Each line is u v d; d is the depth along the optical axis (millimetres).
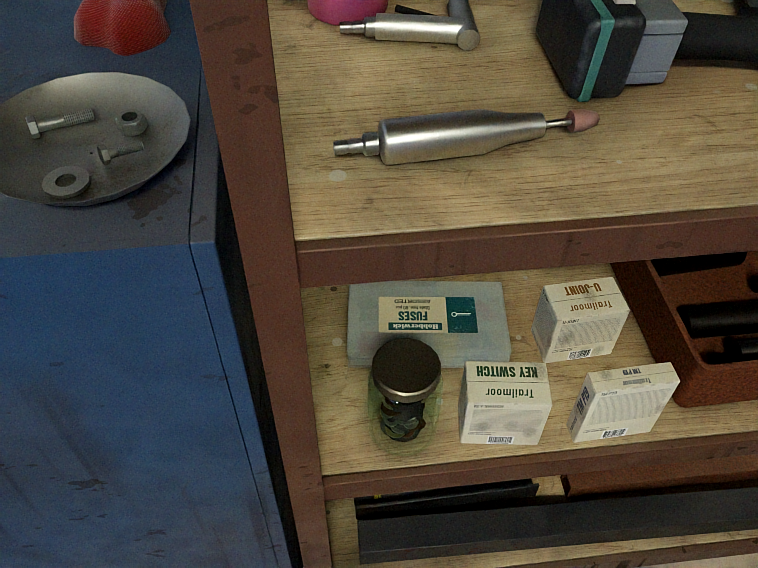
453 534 1096
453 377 889
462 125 548
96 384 591
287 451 717
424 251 521
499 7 728
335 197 542
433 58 666
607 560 1125
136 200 508
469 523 1107
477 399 765
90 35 629
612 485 1168
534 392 771
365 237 516
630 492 1197
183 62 621
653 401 785
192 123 566
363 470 807
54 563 855
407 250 518
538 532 1100
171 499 766
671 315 834
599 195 547
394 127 543
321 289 979
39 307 511
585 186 554
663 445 834
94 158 520
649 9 596
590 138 592
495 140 557
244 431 677
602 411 783
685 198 546
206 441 682
